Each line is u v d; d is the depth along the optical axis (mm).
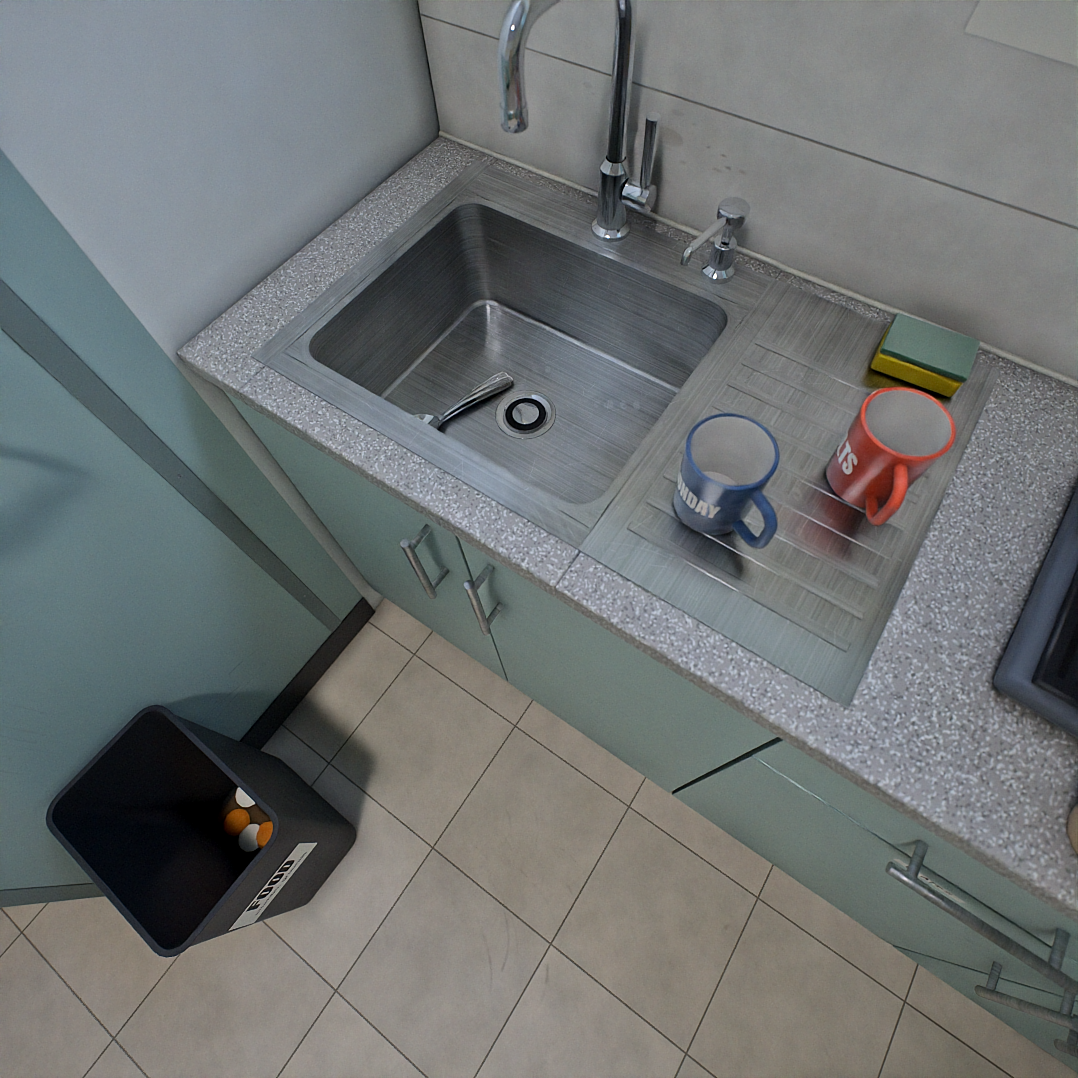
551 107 779
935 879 649
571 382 897
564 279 855
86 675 871
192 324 742
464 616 1045
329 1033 1150
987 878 557
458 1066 1121
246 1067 1130
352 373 825
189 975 1198
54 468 687
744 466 588
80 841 917
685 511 582
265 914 1050
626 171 723
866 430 533
